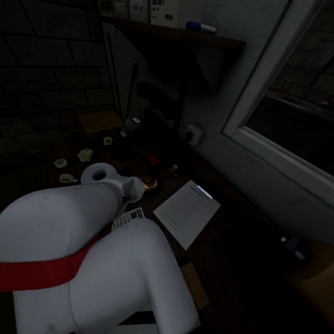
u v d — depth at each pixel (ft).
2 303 2.975
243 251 1.602
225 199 2.117
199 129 2.130
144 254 0.338
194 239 1.746
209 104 1.850
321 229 1.289
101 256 0.365
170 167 2.611
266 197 1.639
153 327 0.571
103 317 0.315
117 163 2.510
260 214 1.709
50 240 0.326
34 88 4.246
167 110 2.343
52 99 4.683
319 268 0.904
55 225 0.331
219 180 2.078
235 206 1.991
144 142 3.057
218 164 2.108
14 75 3.838
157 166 2.585
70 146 2.667
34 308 0.318
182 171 2.577
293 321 1.340
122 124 2.789
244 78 1.380
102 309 0.314
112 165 2.460
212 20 1.438
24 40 3.528
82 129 5.984
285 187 1.422
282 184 1.436
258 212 1.726
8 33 3.334
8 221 0.324
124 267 0.335
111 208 0.583
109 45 4.108
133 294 0.323
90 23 3.969
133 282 0.325
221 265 1.593
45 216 0.331
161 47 2.245
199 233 1.807
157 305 0.270
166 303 0.273
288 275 1.043
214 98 1.752
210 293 1.407
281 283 1.544
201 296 1.245
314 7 0.954
